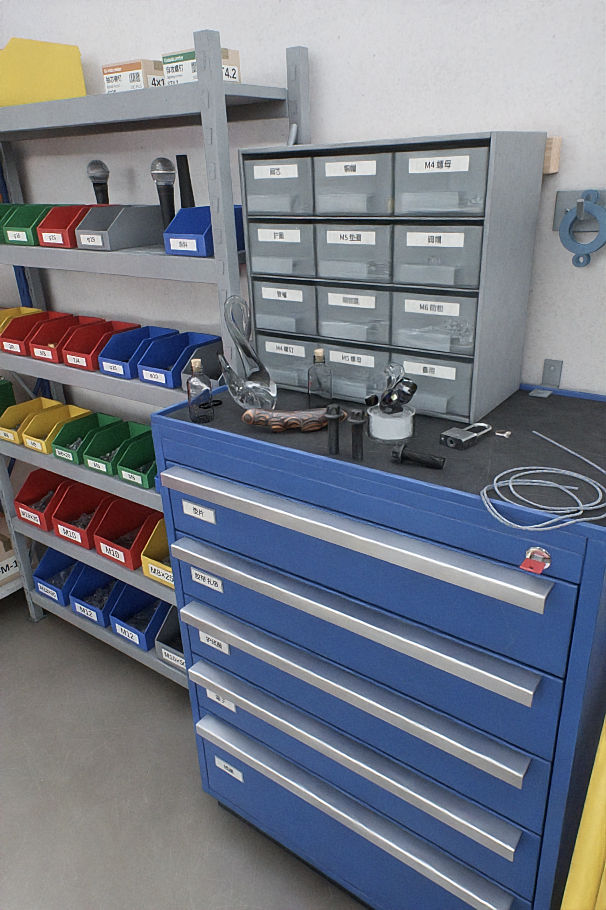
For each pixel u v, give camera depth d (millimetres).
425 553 816
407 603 896
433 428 999
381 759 1035
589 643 753
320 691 1078
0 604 2227
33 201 1829
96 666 1926
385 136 1175
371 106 1171
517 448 918
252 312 1187
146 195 1569
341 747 1059
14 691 1850
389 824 1085
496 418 1027
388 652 952
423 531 836
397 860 1116
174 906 1298
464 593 832
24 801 1527
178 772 1577
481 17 1022
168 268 1210
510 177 908
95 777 1576
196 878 1345
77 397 2050
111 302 1788
